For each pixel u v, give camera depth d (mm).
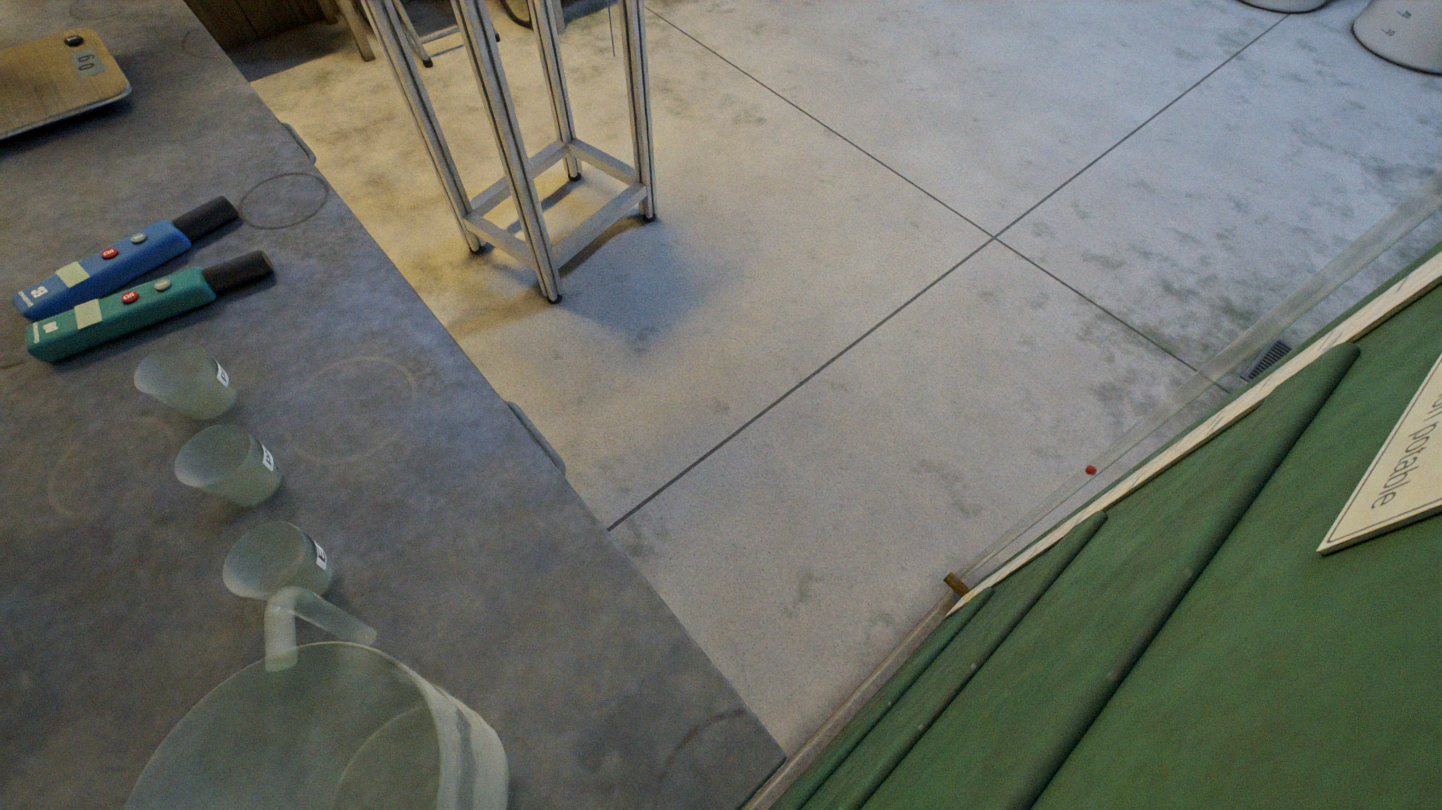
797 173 1950
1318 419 347
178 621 392
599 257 1733
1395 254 1824
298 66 2190
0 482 438
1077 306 1682
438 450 460
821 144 2031
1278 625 212
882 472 1400
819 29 2416
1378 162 2058
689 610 1227
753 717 371
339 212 593
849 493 1370
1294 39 2471
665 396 1493
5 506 429
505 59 2248
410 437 466
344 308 530
